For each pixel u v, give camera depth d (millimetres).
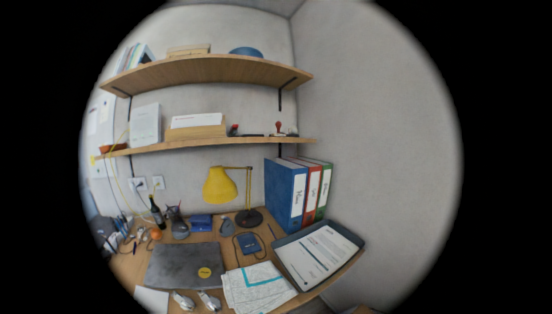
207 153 554
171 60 208
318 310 326
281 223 515
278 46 558
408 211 172
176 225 361
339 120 436
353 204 396
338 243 362
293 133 640
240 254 349
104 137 191
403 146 201
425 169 130
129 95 242
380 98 241
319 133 563
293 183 417
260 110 623
